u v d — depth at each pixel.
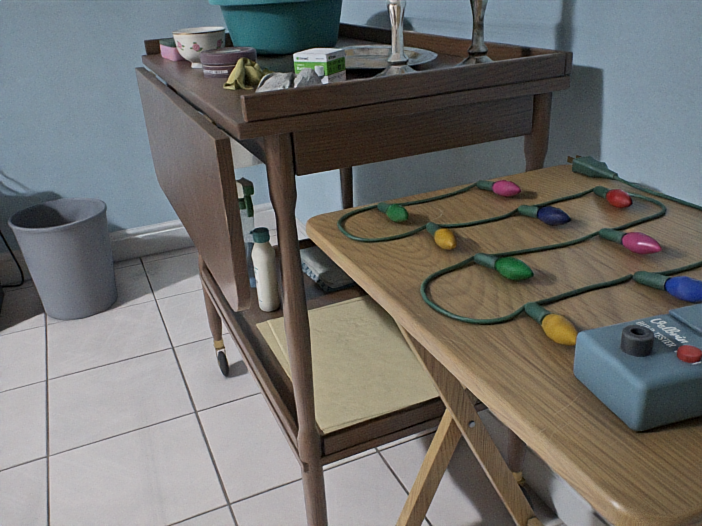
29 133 2.041
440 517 1.159
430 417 0.983
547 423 0.372
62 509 1.230
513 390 0.402
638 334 0.375
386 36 1.242
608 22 0.822
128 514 1.209
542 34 0.936
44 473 1.323
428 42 1.107
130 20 2.039
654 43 0.766
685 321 0.400
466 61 0.849
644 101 0.797
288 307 0.813
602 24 0.831
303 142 0.738
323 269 1.434
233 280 0.784
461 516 1.159
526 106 0.845
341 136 0.754
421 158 1.348
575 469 0.340
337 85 0.707
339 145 0.757
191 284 2.083
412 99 0.750
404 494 1.213
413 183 1.406
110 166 2.174
